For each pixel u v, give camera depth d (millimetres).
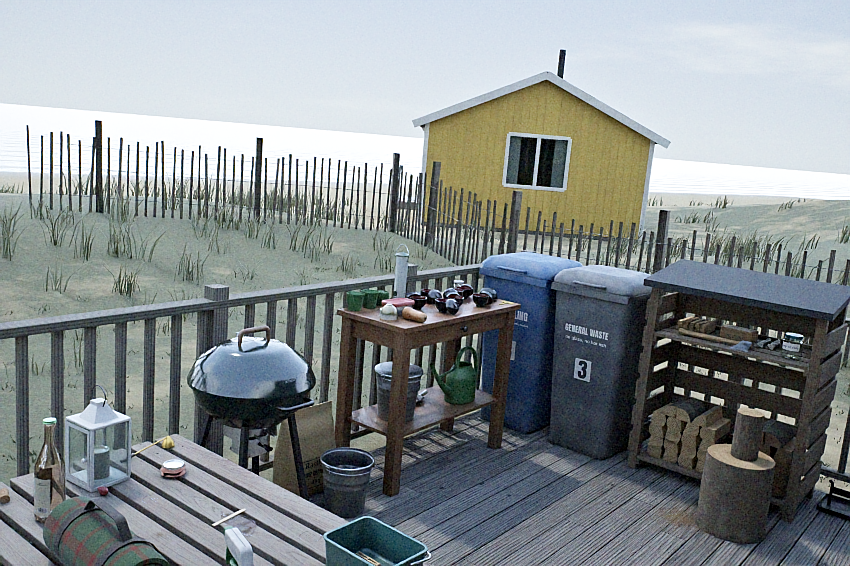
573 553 3399
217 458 2352
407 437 4548
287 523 2002
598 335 4340
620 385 4361
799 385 4175
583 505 3862
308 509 2085
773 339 4238
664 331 4258
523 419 4741
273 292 3585
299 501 2125
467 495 3866
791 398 4206
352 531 1864
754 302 3825
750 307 4299
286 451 3605
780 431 4005
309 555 1894
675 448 4264
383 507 3673
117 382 3060
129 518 1961
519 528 3578
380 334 3752
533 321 4599
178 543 1865
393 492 3783
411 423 3939
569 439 4552
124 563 1553
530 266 4571
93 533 1650
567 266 4676
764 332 4379
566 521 3682
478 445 4518
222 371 2851
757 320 4282
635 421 4331
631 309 4242
